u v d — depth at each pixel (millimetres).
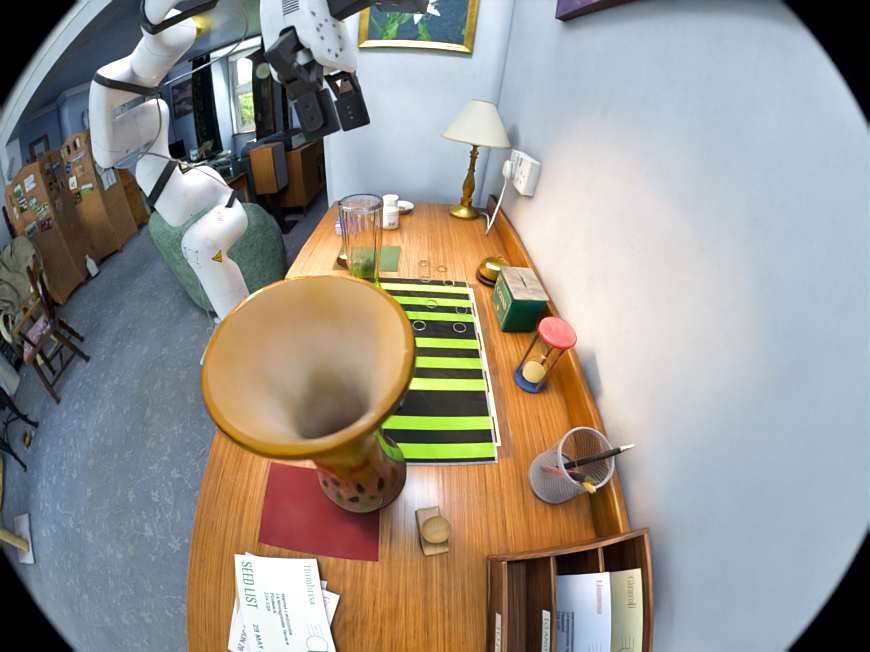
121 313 1342
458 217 888
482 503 318
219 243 422
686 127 165
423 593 229
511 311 498
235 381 129
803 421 64
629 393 302
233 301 512
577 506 312
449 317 553
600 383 369
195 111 2653
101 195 1486
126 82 105
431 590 233
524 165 583
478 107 622
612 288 350
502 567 220
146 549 479
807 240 62
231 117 3464
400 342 142
